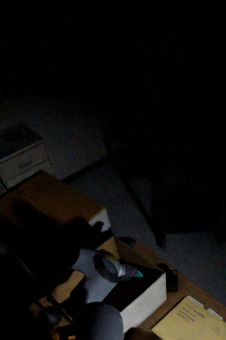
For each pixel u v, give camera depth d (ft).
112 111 10.952
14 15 7.007
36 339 3.192
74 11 8.173
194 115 6.498
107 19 8.569
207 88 7.697
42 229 5.217
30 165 7.284
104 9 8.395
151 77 8.400
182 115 6.600
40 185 6.568
